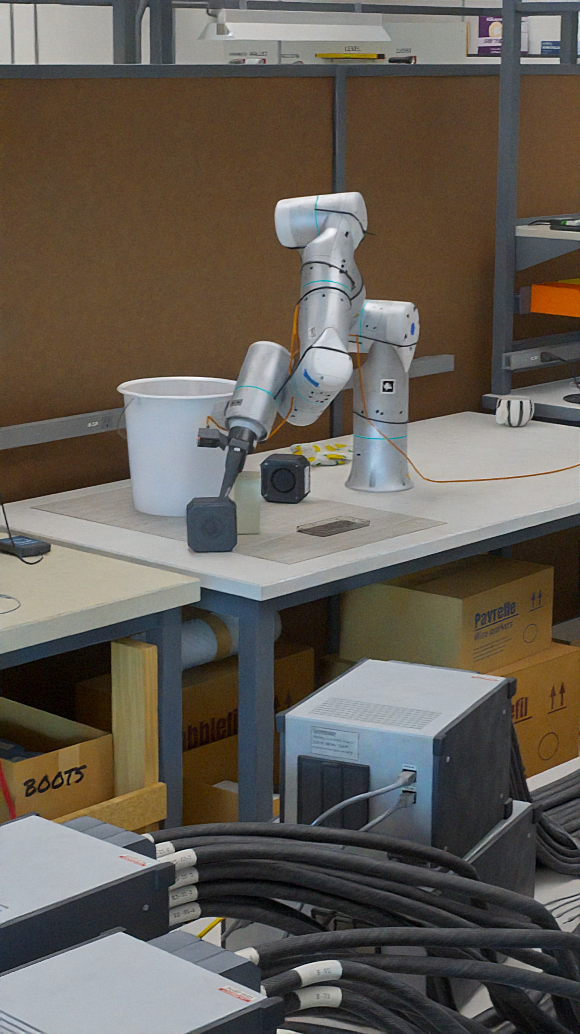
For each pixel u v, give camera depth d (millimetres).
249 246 5201
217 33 5613
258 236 5220
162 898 1958
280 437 5396
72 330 4802
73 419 4755
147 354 4993
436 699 2464
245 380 4297
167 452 4456
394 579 4889
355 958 1949
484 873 2494
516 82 5701
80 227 4773
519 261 5812
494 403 5857
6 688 4816
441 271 5795
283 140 5236
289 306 5346
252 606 3994
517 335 6109
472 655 4785
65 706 4966
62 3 5021
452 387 5912
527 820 2615
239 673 4046
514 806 2633
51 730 4151
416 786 2352
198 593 3992
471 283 5905
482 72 5786
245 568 4067
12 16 9376
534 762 4986
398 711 2419
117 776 4052
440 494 4757
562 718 5042
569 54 6230
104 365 4894
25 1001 1673
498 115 5882
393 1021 1894
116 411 4853
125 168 4849
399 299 5675
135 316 4945
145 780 4004
